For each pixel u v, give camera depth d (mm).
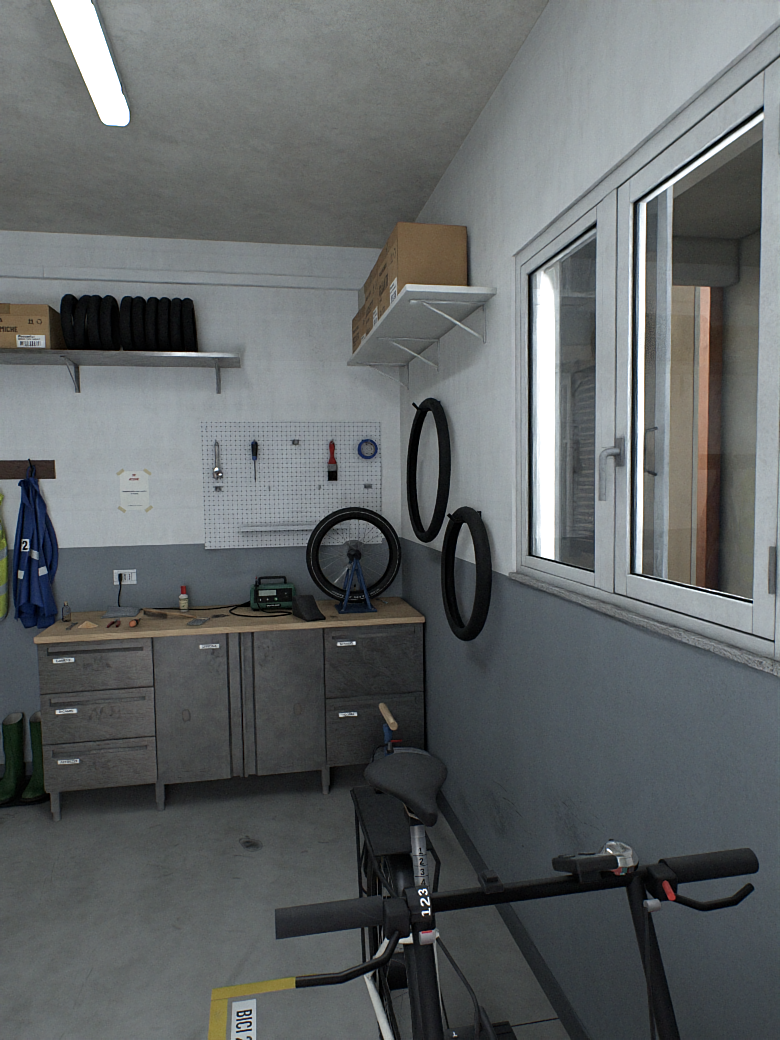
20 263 3523
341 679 3366
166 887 2667
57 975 2196
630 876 854
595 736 1739
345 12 1917
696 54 1278
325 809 3283
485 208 2431
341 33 2007
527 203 2066
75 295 3581
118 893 2632
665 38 1370
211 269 3699
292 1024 1982
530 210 2046
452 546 2812
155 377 3682
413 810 1364
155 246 3639
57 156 2726
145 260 3634
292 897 2590
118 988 2135
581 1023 1856
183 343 3677
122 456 3676
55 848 2967
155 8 1889
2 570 3484
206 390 3735
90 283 3591
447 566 2836
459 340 2778
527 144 2054
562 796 1941
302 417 3841
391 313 2595
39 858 2890
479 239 2503
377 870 1530
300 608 3398
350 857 2859
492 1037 1050
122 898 2600
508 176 2210
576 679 1835
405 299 2399
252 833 3068
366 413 3907
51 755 3135
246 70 2179
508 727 2350
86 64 1988
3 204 3180
